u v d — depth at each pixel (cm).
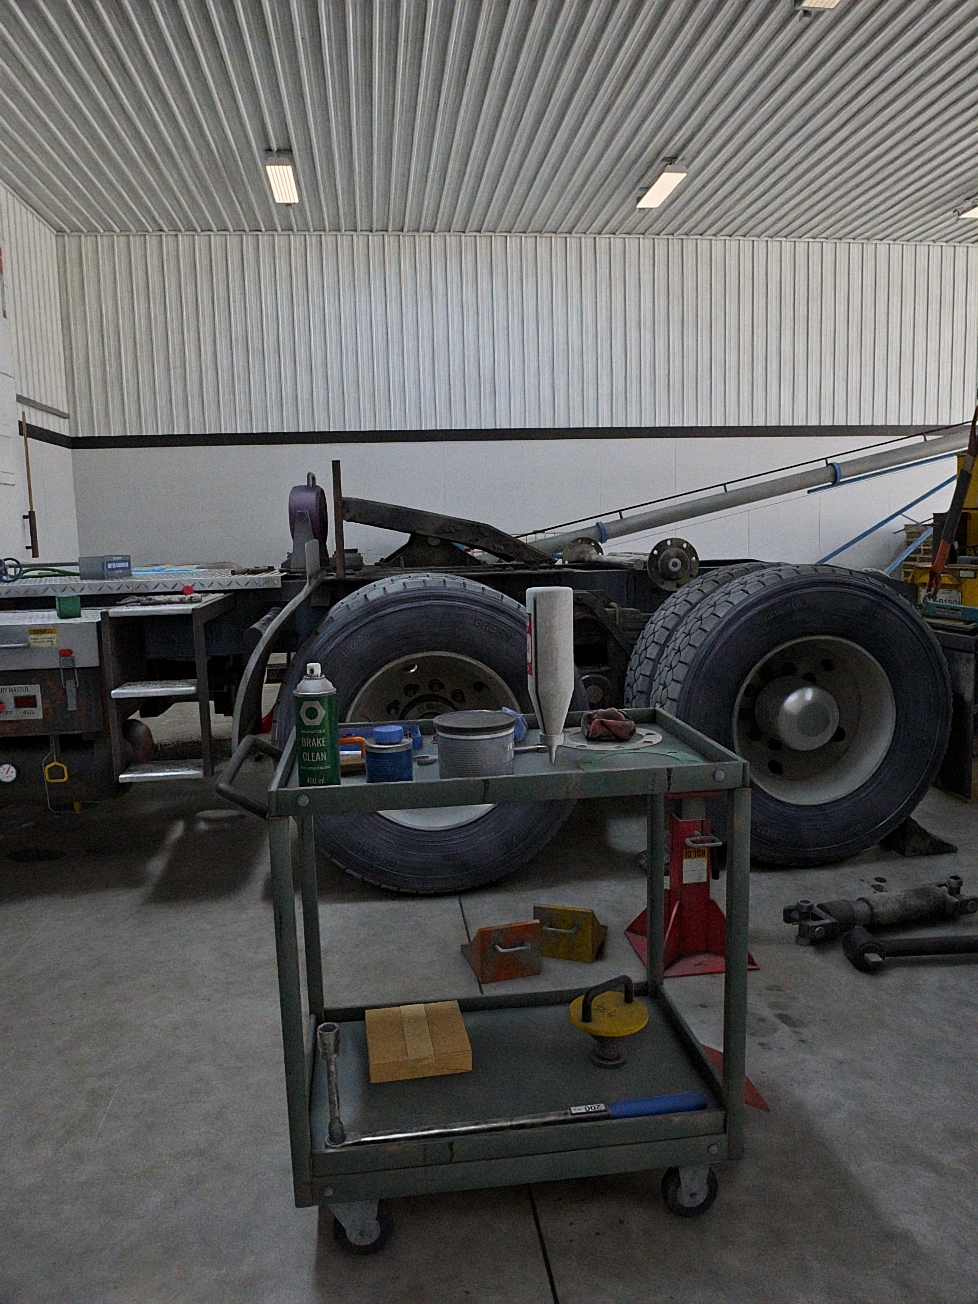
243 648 359.6
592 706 354.4
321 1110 159.0
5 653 285.2
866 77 892.9
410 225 1313.7
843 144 1051.0
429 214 1270.6
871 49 837.3
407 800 137.2
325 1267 148.6
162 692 282.7
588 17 773.0
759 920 277.0
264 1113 190.0
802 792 320.8
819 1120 182.3
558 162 1098.2
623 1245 151.6
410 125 984.6
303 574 367.7
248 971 253.4
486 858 300.2
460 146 1043.2
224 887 315.1
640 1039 178.8
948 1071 196.8
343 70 859.0
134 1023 226.8
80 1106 193.1
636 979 243.2
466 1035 173.8
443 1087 164.9
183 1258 150.8
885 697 315.0
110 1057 211.7
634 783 141.1
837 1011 223.5
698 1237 152.8
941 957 249.0
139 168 1073.0
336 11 758.4
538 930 245.9
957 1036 210.2
